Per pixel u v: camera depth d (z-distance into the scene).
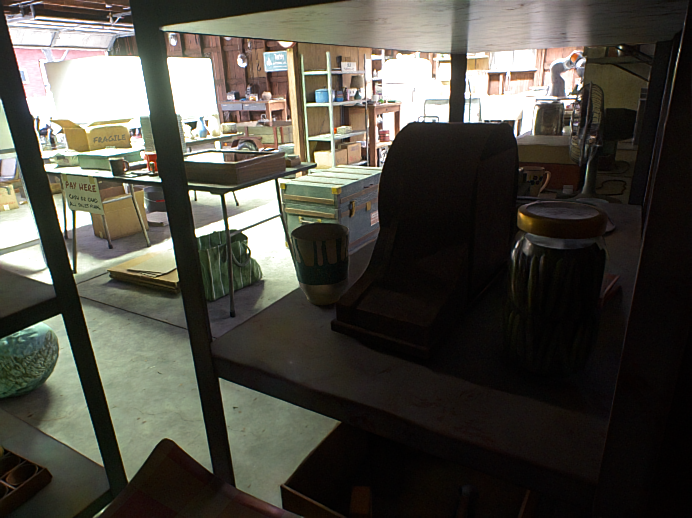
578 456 0.377
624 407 0.318
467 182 0.534
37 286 0.758
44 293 0.730
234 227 4.263
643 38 0.861
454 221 0.548
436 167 0.557
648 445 0.318
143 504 0.557
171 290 2.940
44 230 0.683
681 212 0.266
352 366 0.509
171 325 2.540
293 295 0.686
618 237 0.868
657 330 0.292
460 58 1.165
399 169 0.582
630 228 0.915
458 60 1.169
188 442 1.695
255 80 10.223
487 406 0.439
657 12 0.474
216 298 2.805
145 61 0.438
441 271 0.553
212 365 0.540
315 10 0.367
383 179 0.592
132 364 2.193
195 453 1.642
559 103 2.547
